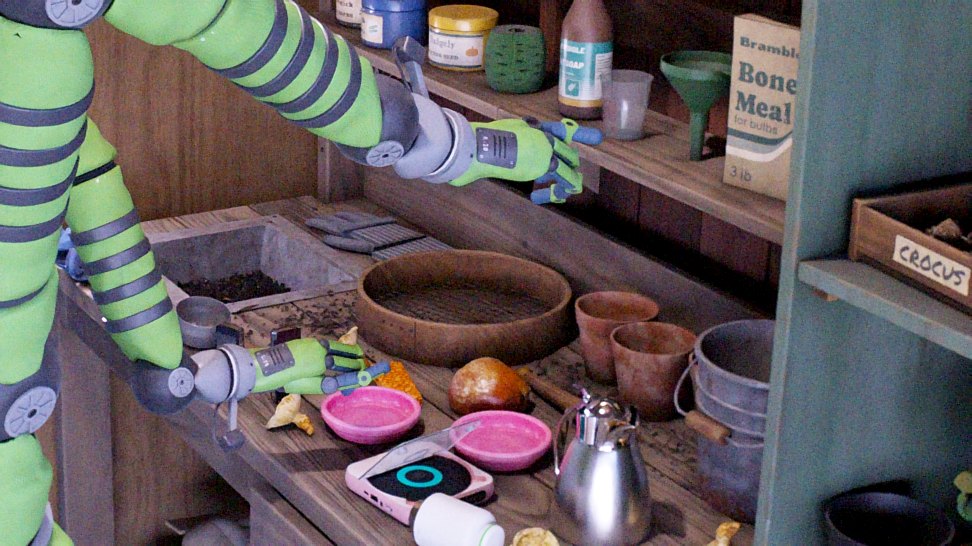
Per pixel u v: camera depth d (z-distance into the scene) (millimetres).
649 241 2567
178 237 2898
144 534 3241
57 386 1462
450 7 2629
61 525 3023
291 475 2095
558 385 2335
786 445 1697
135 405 3165
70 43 1241
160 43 1304
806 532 1744
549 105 2395
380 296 2615
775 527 1720
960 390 1799
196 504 3275
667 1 2390
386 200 3026
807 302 1661
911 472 1796
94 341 2747
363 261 2793
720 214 1994
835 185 1639
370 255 2819
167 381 1954
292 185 3198
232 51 1330
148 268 1953
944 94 1678
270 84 1372
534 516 1992
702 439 2002
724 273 2419
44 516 1567
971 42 1678
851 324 1697
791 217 1635
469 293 2658
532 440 2156
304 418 2205
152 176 3068
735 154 2044
